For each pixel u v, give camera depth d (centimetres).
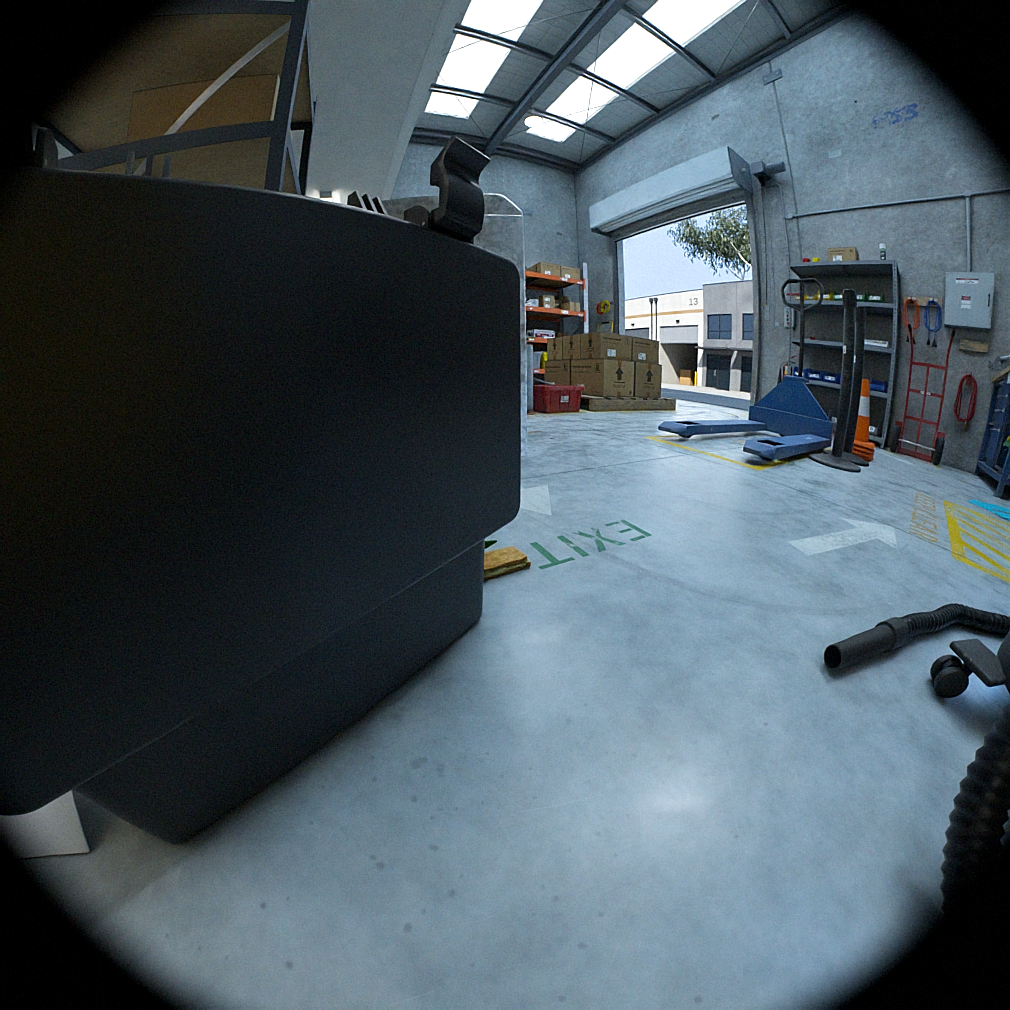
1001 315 83.1
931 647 24.9
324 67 84.3
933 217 102.3
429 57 93.4
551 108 336.9
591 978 8.3
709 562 57.6
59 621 6.4
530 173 498.7
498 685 35.5
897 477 113.3
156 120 26.2
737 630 40.0
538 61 231.6
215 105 31.4
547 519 78.4
